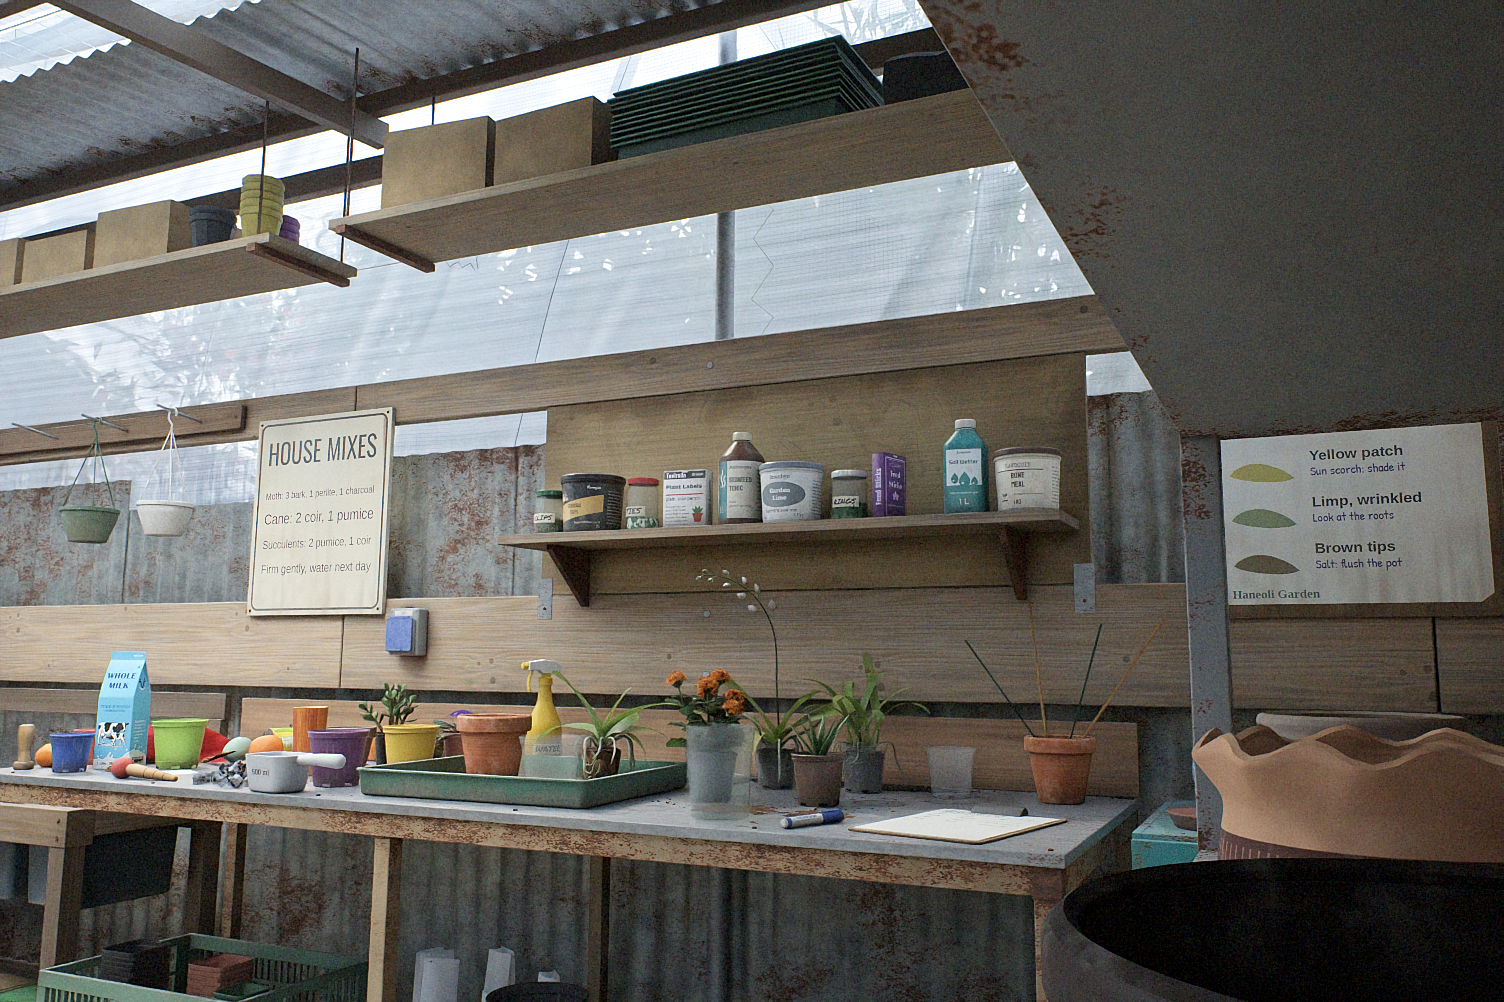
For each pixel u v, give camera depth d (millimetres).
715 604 2691
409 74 3169
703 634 2694
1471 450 2072
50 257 3341
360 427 3215
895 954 2520
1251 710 2271
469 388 3087
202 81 3187
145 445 3611
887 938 2524
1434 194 497
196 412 3497
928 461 2515
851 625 2542
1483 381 827
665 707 2829
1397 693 2082
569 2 2799
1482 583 2039
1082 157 463
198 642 3399
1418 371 800
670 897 2760
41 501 3953
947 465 2338
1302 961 213
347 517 3193
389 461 3154
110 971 2626
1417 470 2104
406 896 3102
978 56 386
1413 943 213
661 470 2800
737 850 1773
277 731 2930
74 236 3308
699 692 2178
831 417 2626
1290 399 887
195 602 3576
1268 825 464
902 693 2473
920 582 2487
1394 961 213
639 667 2756
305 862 3250
